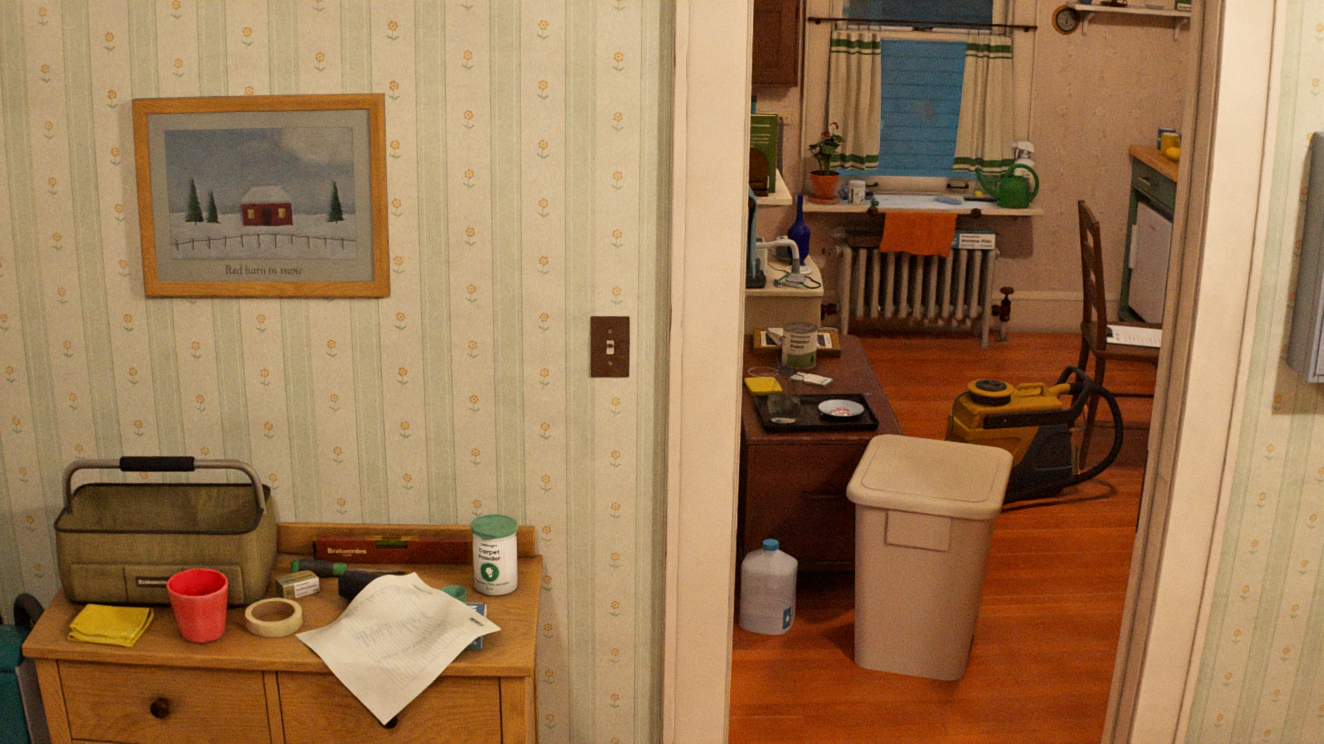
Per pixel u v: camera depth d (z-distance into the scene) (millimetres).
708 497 2842
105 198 2645
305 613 2606
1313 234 2682
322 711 2504
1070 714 3781
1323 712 3079
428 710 2508
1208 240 2714
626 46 2595
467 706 2507
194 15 2549
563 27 2581
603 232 2696
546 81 2609
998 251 6585
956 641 3912
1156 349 5202
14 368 2741
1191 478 2865
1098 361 5194
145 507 2750
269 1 2548
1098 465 5052
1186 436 2836
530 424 2805
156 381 2757
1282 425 2856
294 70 2587
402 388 2776
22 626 2711
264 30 2563
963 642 3918
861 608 3969
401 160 2644
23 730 2631
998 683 3939
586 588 2914
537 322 2744
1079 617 4284
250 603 2606
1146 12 6278
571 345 2760
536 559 2837
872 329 6828
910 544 3840
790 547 4367
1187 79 2771
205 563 2572
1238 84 2623
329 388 2772
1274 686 3049
